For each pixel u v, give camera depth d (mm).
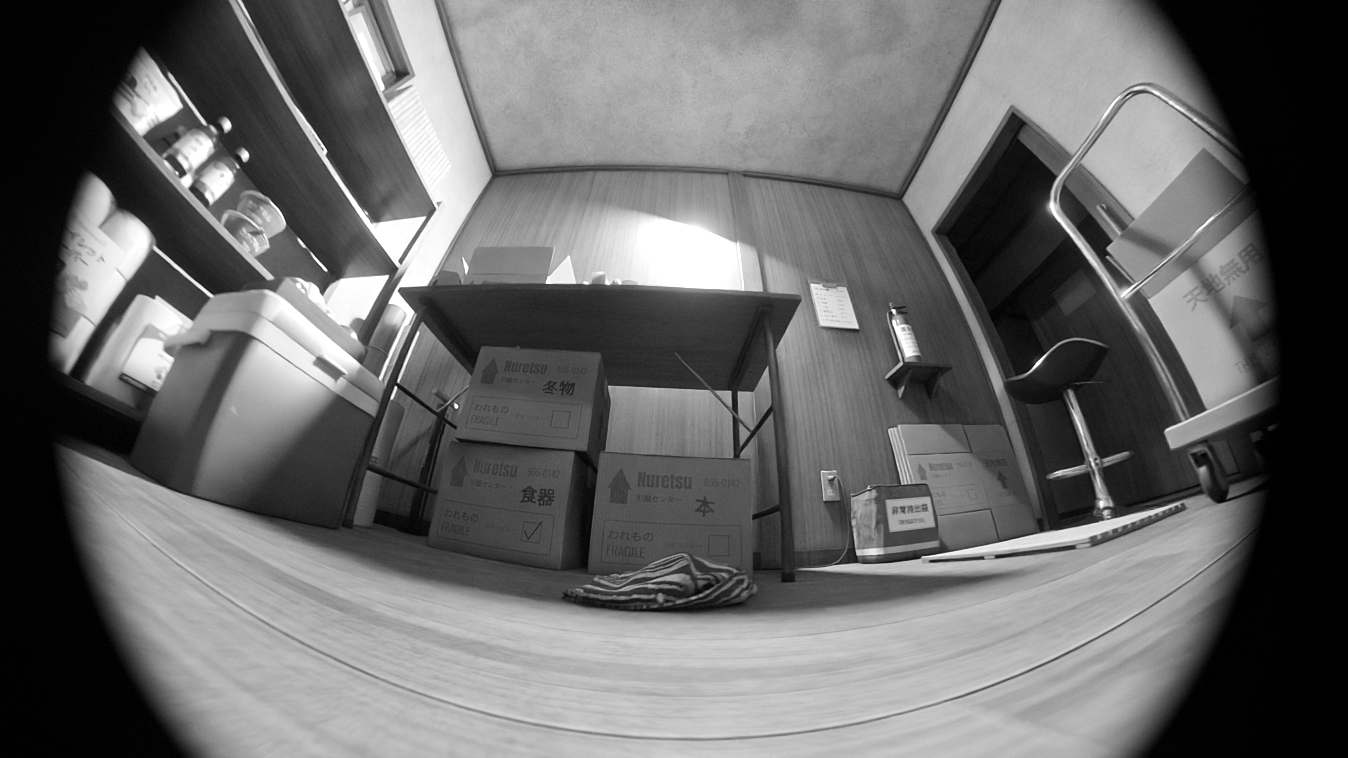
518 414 933
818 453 1431
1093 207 946
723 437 1467
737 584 405
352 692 73
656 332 1160
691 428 1485
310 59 663
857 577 643
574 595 360
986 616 182
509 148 2283
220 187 454
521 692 112
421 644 138
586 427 927
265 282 470
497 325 1154
